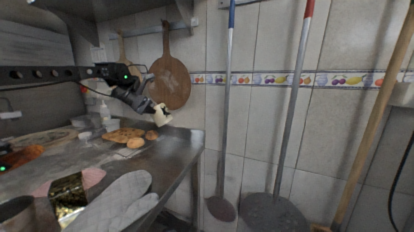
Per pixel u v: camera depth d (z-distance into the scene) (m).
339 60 0.486
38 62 0.881
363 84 0.476
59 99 0.997
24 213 0.261
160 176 0.502
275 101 0.599
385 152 0.493
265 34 0.558
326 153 0.567
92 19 0.871
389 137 0.480
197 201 0.823
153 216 0.379
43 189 0.425
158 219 0.925
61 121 1.020
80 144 0.738
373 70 0.458
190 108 0.786
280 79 0.573
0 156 0.387
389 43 0.431
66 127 0.993
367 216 0.560
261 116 0.638
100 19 0.870
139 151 0.676
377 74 0.457
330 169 0.575
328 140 0.554
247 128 0.679
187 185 0.941
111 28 0.890
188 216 1.011
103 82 1.052
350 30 0.458
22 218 0.258
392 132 0.474
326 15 0.473
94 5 0.706
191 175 0.904
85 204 0.372
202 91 0.730
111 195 0.382
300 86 0.550
